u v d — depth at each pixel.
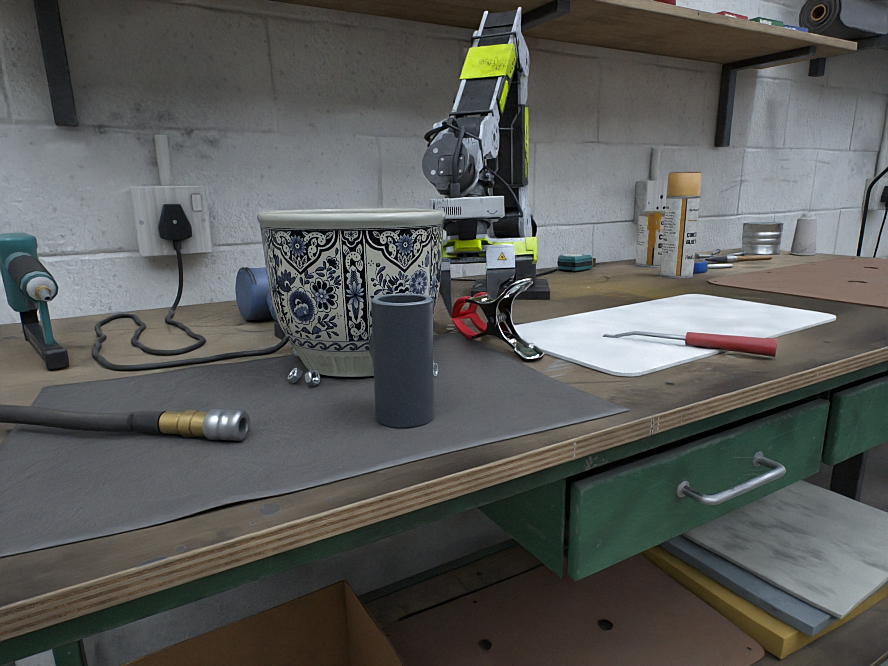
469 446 0.442
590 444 0.466
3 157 0.874
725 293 1.053
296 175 1.095
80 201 0.934
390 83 1.150
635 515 0.572
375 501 0.374
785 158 1.845
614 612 1.185
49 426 0.475
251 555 0.339
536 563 1.409
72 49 0.888
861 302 0.937
